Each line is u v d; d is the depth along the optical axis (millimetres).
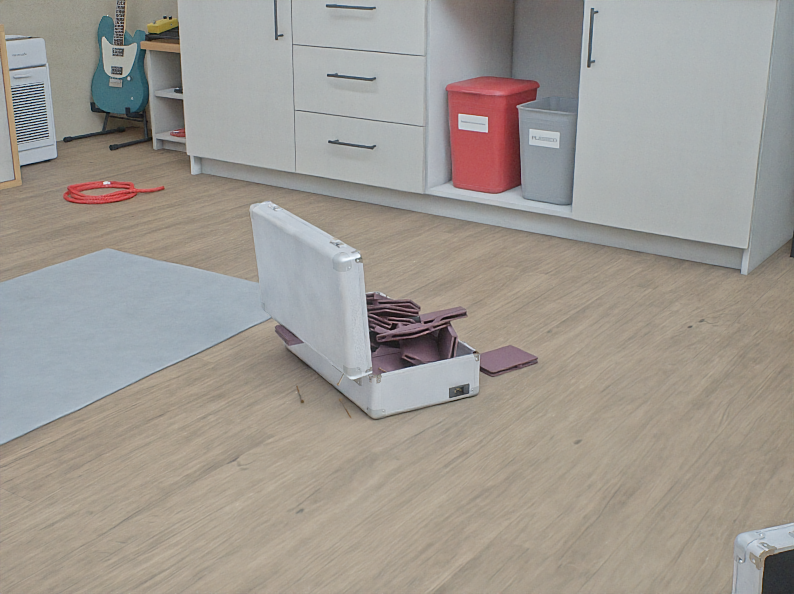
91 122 5017
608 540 1794
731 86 2973
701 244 3210
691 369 2469
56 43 4772
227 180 4179
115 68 4822
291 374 2431
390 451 2086
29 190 4014
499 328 2706
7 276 3071
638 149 3175
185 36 4064
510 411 2256
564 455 2074
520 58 3950
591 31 3116
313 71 3770
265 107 3938
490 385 2380
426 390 2250
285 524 1836
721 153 3040
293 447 2100
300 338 2341
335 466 2029
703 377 2426
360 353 2141
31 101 4317
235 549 1763
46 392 2323
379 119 3668
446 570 1710
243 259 3232
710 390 2360
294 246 2241
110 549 1761
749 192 3026
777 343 2621
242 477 1987
